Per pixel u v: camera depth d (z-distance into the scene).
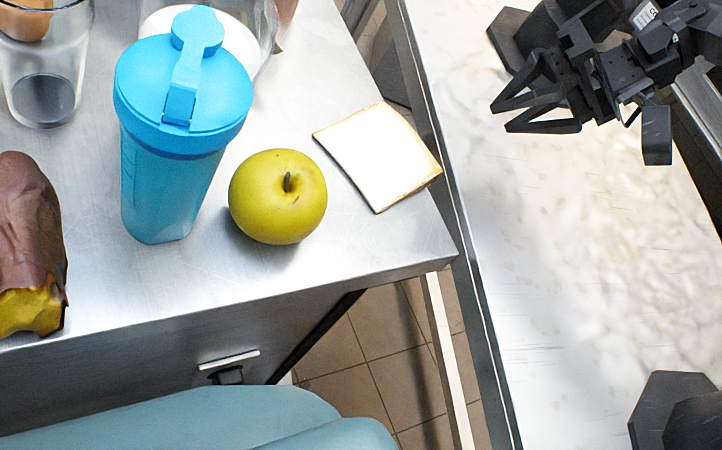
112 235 0.481
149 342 0.573
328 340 1.517
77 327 0.432
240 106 0.372
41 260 0.398
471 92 0.750
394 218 0.614
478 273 0.605
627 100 0.534
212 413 0.156
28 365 0.504
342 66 0.701
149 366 0.647
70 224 0.470
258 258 0.527
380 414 1.470
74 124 0.517
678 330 0.686
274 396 0.169
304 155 0.513
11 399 0.570
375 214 0.606
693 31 0.492
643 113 0.497
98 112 0.534
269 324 0.675
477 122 0.723
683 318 0.702
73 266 0.454
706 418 0.540
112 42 0.582
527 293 0.613
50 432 0.144
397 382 1.535
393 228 0.606
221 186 0.549
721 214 2.217
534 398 0.549
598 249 0.697
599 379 0.594
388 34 1.969
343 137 0.629
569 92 0.596
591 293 0.654
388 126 0.652
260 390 0.171
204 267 0.501
